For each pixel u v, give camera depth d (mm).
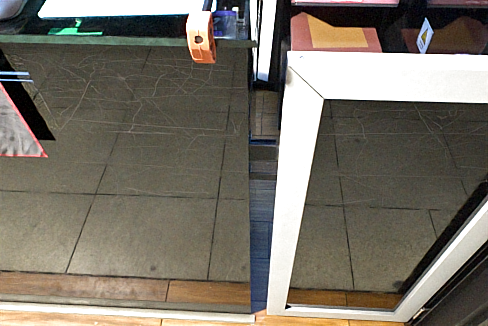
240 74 494
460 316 893
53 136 608
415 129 546
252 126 762
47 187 721
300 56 469
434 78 465
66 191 728
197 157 628
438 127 540
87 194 732
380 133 556
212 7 485
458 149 572
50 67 503
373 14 1728
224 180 673
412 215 717
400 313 1091
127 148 621
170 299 1149
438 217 717
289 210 708
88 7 488
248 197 710
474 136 550
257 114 1815
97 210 775
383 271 909
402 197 674
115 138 603
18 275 1068
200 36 397
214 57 452
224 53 471
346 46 1501
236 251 881
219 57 476
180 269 976
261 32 1637
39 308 1228
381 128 548
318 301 1081
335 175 637
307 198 693
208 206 741
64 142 618
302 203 688
